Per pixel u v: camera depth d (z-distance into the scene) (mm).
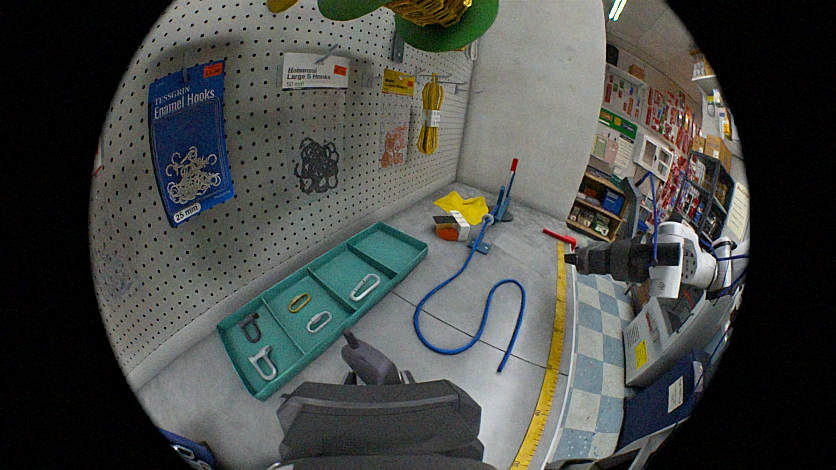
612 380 732
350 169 466
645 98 1365
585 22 372
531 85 688
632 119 1710
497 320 383
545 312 400
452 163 986
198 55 87
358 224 566
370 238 568
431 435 55
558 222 817
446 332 355
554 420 185
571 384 820
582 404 667
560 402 213
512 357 309
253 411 151
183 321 169
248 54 161
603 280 1699
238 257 282
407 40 326
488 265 531
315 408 67
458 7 219
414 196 784
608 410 539
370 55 357
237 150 226
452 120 816
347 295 395
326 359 276
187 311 181
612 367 827
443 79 634
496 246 610
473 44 556
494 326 370
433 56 531
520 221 772
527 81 689
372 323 355
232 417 119
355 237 524
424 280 466
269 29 160
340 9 159
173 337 138
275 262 364
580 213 2814
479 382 270
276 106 253
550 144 758
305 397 72
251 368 210
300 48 228
